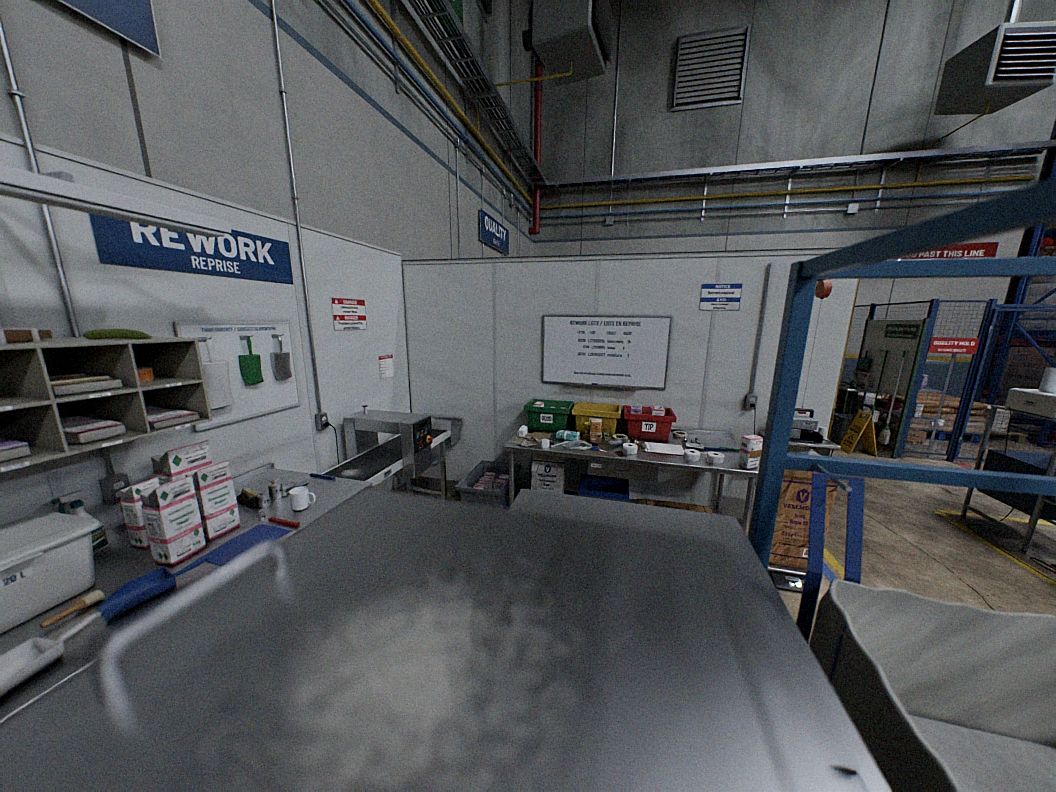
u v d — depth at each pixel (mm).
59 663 974
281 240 2220
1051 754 995
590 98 7185
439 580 341
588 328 3091
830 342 2690
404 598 318
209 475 1491
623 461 2493
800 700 266
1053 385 2897
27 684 918
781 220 6809
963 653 1032
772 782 195
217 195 1866
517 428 3464
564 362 3203
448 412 3616
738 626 330
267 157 2107
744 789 192
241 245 1989
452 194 4297
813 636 1104
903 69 5980
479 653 267
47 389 1091
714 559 422
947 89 5167
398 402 3503
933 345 4671
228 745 208
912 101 6031
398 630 286
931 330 4650
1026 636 989
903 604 1045
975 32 5691
